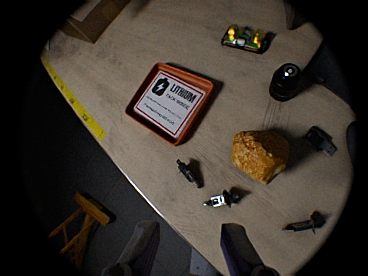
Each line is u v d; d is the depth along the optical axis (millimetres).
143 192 245
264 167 145
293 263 157
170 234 1065
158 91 274
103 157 1435
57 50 516
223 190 192
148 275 59
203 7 305
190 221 212
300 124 195
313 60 202
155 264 1042
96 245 1238
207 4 304
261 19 252
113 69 346
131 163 266
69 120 1768
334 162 170
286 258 162
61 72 442
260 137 165
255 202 191
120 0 391
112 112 311
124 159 273
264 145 153
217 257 189
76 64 417
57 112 1921
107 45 384
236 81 239
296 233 166
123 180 1299
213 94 247
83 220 1347
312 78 197
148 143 264
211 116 239
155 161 252
